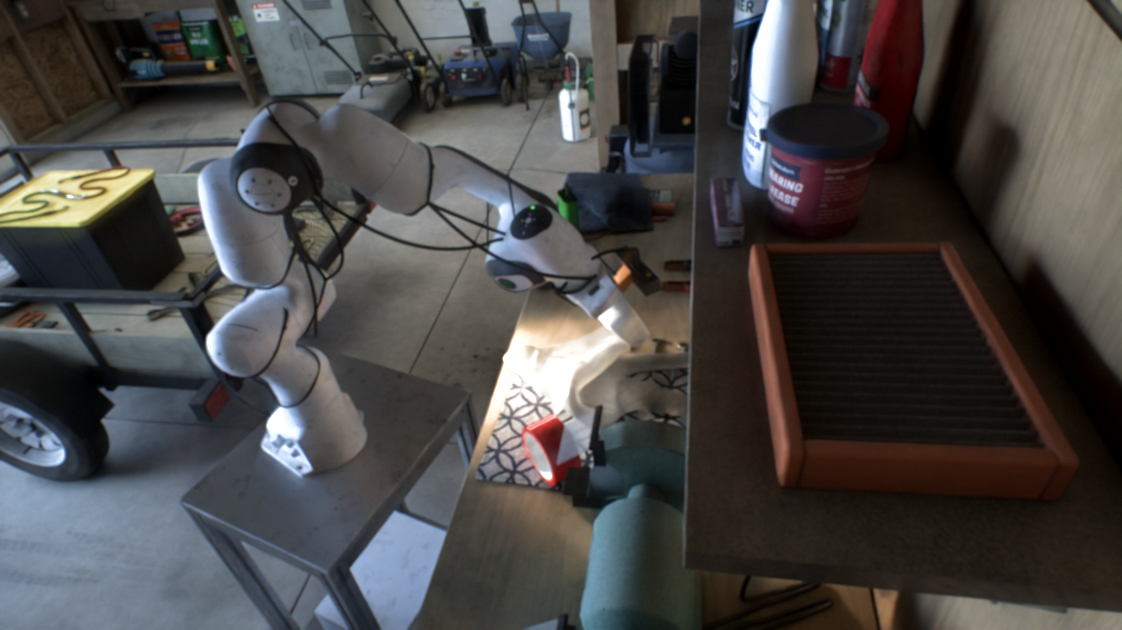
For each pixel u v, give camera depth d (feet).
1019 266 1.697
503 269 3.532
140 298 6.279
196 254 8.900
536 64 17.726
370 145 3.048
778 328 1.491
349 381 5.031
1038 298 1.599
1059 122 1.532
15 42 15.907
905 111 2.156
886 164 2.260
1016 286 1.709
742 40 2.401
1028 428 1.242
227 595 6.504
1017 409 1.258
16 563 7.050
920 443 1.227
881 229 1.956
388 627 5.213
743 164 2.292
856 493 1.266
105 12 16.953
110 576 6.807
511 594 3.022
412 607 5.325
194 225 9.370
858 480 1.242
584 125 13.891
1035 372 1.459
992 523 1.189
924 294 1.566
